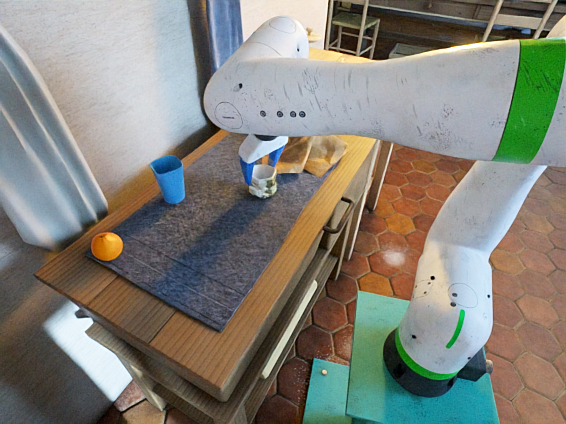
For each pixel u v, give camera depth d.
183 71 0.992
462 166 2.362
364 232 1.894
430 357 0.616
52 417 1.003
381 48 4.046
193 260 0.705
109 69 0.784
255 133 0.493
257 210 0.817
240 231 0.766
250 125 0.470
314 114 0.423
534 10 2.604
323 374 1.313
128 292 0.651
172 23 0.898
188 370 0.555
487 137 0.345
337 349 1.408
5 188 0.612
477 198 0.607
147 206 0.816
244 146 0.714
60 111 0.718
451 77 0.343
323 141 0.968
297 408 1.247
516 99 0.320
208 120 1.176
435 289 0.602
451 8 2.822
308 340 1.432
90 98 0.767
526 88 0.316
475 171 0.608
